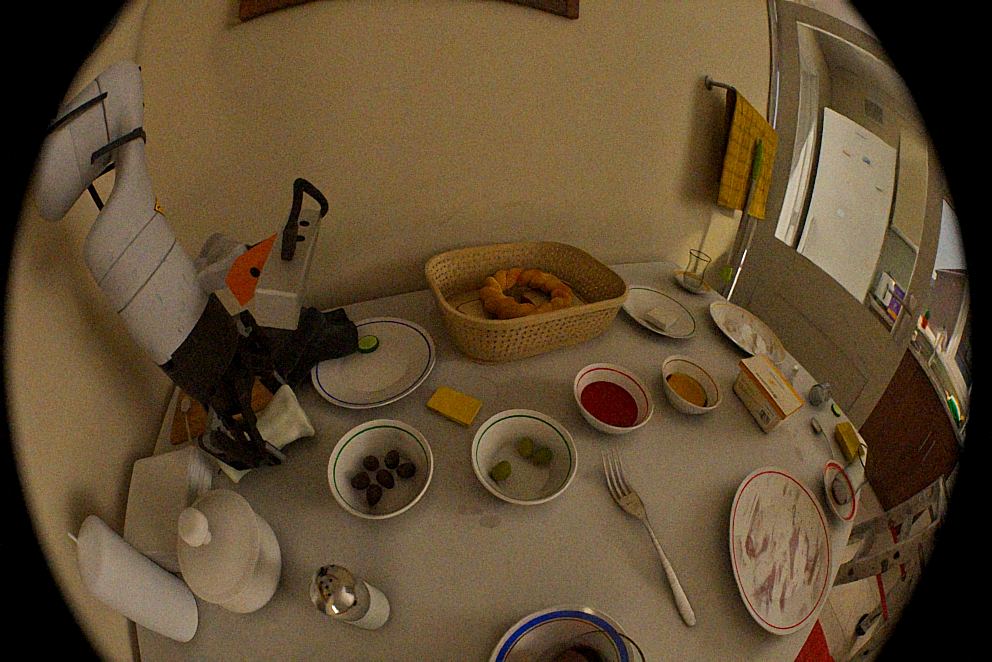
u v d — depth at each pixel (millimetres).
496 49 357
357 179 413
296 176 367
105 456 135
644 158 574
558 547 231
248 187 337
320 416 323
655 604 181
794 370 416
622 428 291
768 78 493
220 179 304
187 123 218
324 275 478
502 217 550
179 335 131
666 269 719
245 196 342
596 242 667
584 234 641
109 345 178
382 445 289
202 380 157
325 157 371
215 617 124
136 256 87
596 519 250
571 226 617
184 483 182
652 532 225
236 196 334
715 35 385
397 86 349
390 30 287
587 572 212
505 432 307
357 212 444
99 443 129
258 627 137
